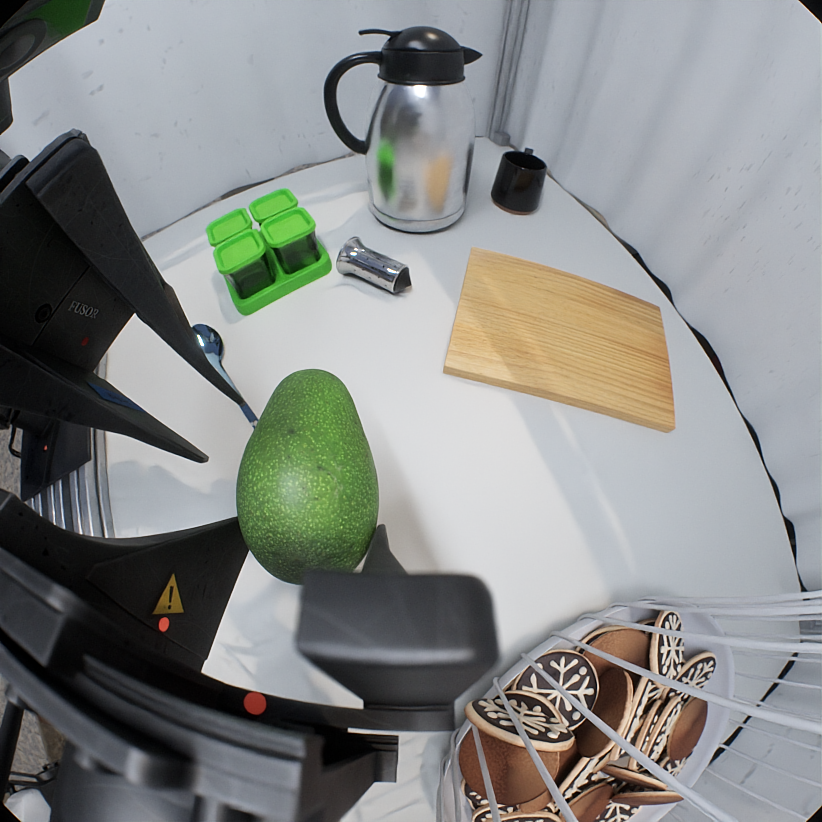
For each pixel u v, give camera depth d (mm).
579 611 271
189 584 91
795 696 142
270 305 394
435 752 218
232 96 331
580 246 449
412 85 242
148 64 202
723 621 249
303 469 113
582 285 393
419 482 319
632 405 332
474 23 323
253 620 265
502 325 364
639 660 207
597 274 427
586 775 163
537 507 311
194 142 375
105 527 271
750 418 341
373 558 91
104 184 51
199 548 100
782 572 260
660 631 139
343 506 116
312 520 109
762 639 228
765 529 287
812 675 143
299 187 497
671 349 384
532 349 353
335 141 503
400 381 357
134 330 386
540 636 264
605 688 193
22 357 51
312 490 111
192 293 407
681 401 355
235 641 255
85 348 99
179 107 302
